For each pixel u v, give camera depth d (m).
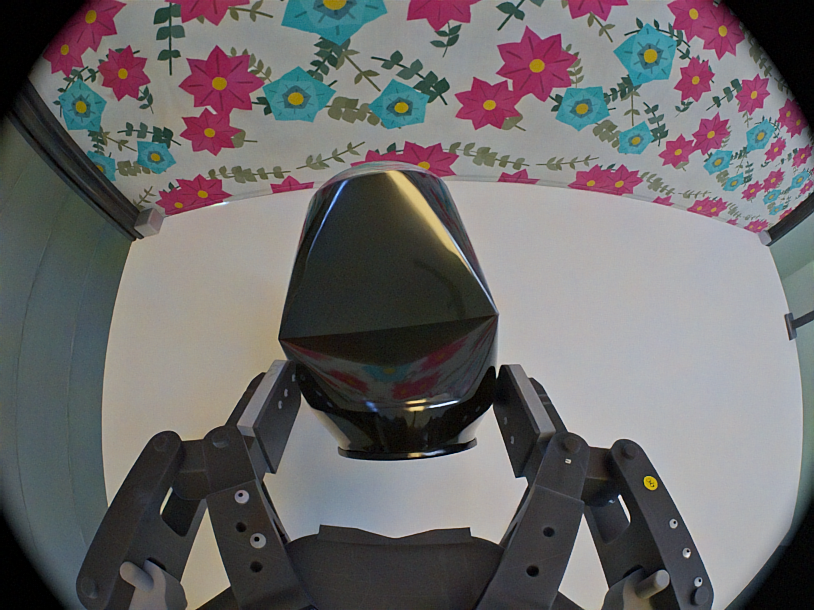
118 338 0.256
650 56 0.130
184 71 0.143
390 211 0.114
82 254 0.499
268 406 0.083
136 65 0.115
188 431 0.230
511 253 0.291
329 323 0.120
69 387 0.427
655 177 0.279
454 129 0.249
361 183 0.112
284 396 0.096
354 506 0.217
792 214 0.223
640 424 0.235
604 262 0.291
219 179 0.274
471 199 0.311
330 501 0.218
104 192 0.216
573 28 0.132
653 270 0.291
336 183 0.113
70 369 0.440
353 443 0.094
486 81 0.196
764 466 0.193
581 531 0.204
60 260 0.413
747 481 0.192
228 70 0.158
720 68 0.098
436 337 0.112
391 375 0.098
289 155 0.263
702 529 0.183
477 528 0.211
